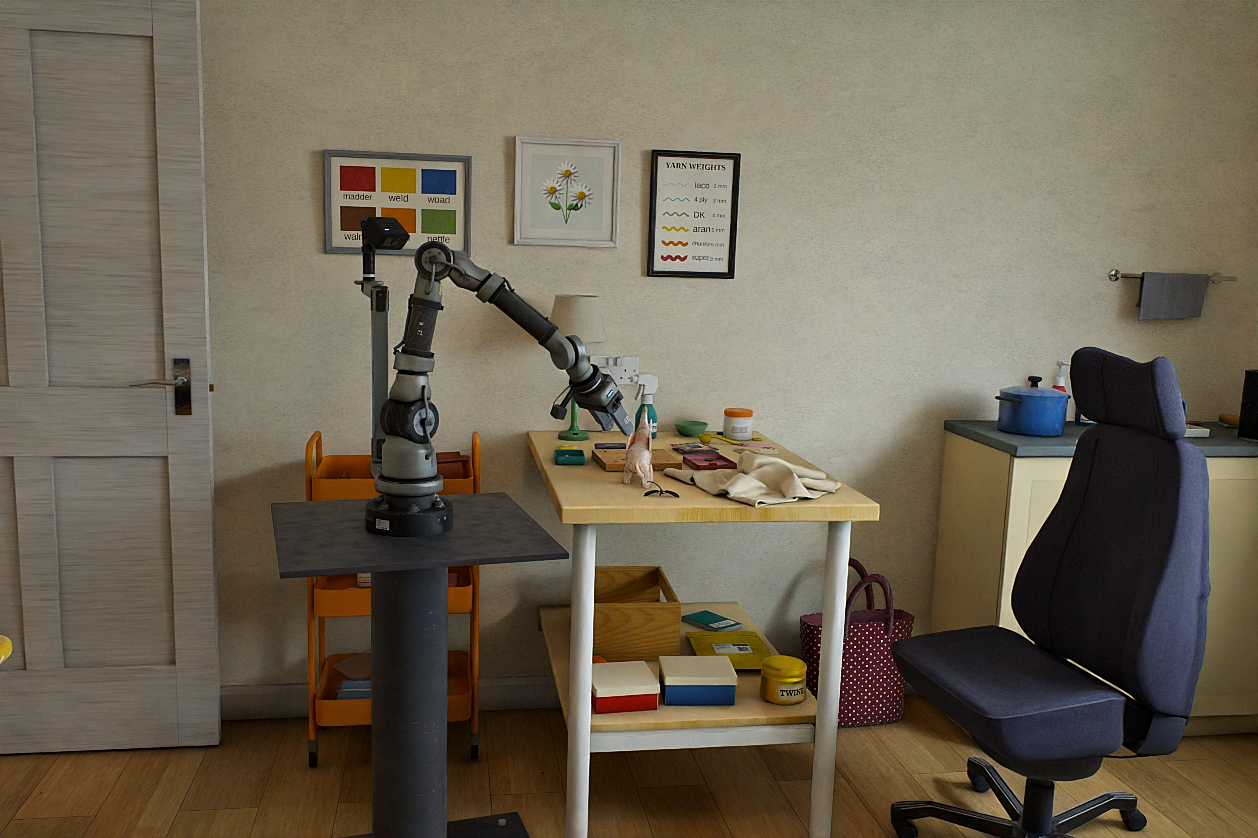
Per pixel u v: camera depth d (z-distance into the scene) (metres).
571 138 3.023
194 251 2.752
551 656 2.851
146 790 2.730
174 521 2.852
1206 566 2.315
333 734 3.071
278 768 2.864
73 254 2.721
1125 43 3.260
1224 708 3.179
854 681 3.195
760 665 2.776
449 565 1.913
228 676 3.138
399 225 2.497
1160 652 2.268
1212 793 2.886
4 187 2.658
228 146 2.906
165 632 2.910
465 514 2.244
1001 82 3.218
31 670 2.857
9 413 2.745
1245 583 3.121
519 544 2.031
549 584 3.247
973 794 2.840
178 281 2.757
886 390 3.318
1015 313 3.345
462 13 2.946
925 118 3.199
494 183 3.032
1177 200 3.370
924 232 3.256
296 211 2.961
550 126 3.031
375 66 2.932
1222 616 3.126
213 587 2.897
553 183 3.046
